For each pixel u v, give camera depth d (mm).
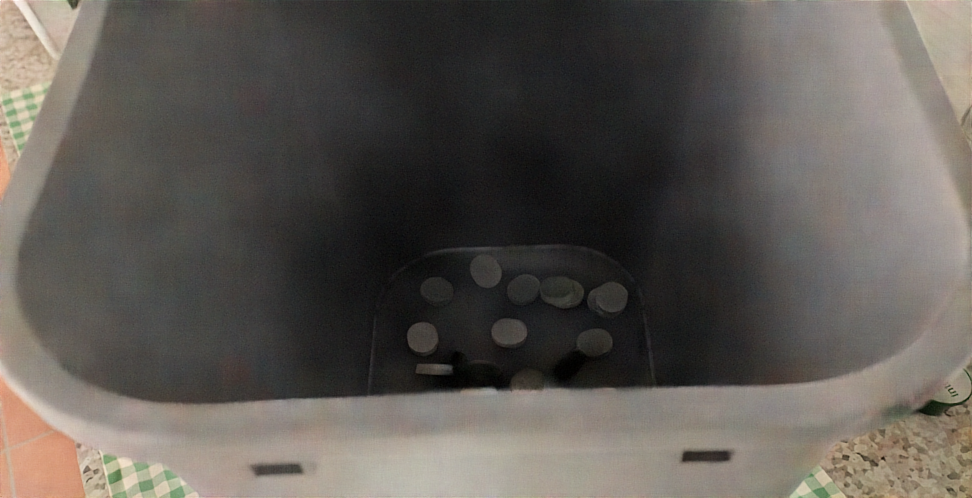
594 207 652
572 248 689
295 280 472
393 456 214
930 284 246
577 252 690
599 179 631
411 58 556
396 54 553
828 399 206
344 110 558
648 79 551
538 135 605
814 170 333
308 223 504
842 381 208
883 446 608
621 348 652
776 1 377
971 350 213
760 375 394
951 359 211
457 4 528
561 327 664
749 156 409
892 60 275
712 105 472
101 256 282
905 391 207
